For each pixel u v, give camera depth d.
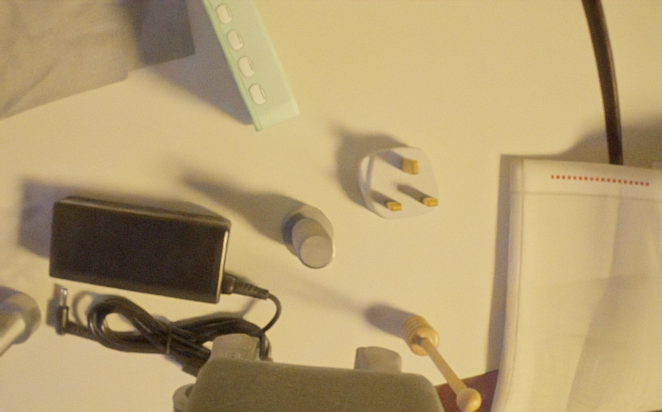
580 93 0.345
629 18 0.335
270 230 0.343
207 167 0.329
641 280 0.337
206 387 0.064
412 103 0.335
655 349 0.344
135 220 0.302
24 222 0.322
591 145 0.355
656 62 0.346
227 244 0.313
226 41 0.254
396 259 0.356
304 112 0.329
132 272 0.308
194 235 0.308
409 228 0.353
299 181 0.338
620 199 0.336
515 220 0.352
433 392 0.069
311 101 0.328
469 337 0.375
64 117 0.311
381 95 0.332
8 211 0.317
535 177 0.348
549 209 0.353
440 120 0.339
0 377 0.343
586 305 0.361
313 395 0.065
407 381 0.070
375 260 0.355
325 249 0.282
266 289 0.337
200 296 0.316
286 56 0.320
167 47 0.309
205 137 0.325
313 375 0.070
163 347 0.334
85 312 0.340
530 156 0.351
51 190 0.320
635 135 0.357
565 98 0.345
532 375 0.379
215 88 0.319
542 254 0.359
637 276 0.338
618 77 0.345
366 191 0.329
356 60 0.325
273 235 0.344
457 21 0.325
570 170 0.347
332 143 0.335
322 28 0.318
